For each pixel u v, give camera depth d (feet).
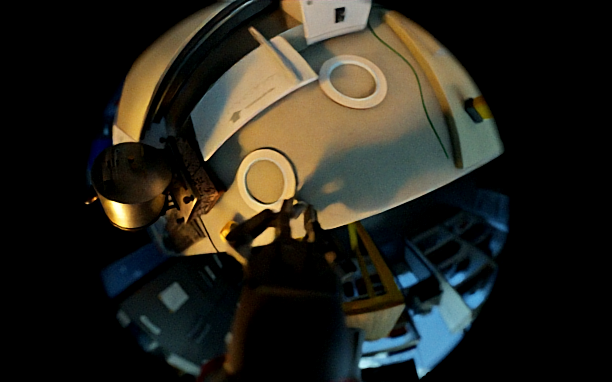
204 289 1.724
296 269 0.270
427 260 1.981
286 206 0.490
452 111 0.212
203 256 2.064
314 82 0.416
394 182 0.471
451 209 2.413
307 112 0.474
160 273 1.084
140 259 2.538
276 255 0.282
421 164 0.404
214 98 0.355
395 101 0.351
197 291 1.566
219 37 0.195
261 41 0.223
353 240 3.180
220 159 0.644
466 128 0.200
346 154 0.495
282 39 0.225
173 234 1.067
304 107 0.469
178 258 1.622
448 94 0.186
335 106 0.438
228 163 0.638
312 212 0.505
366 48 0.274
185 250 1.176
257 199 0.659
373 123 0.421
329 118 0.462
